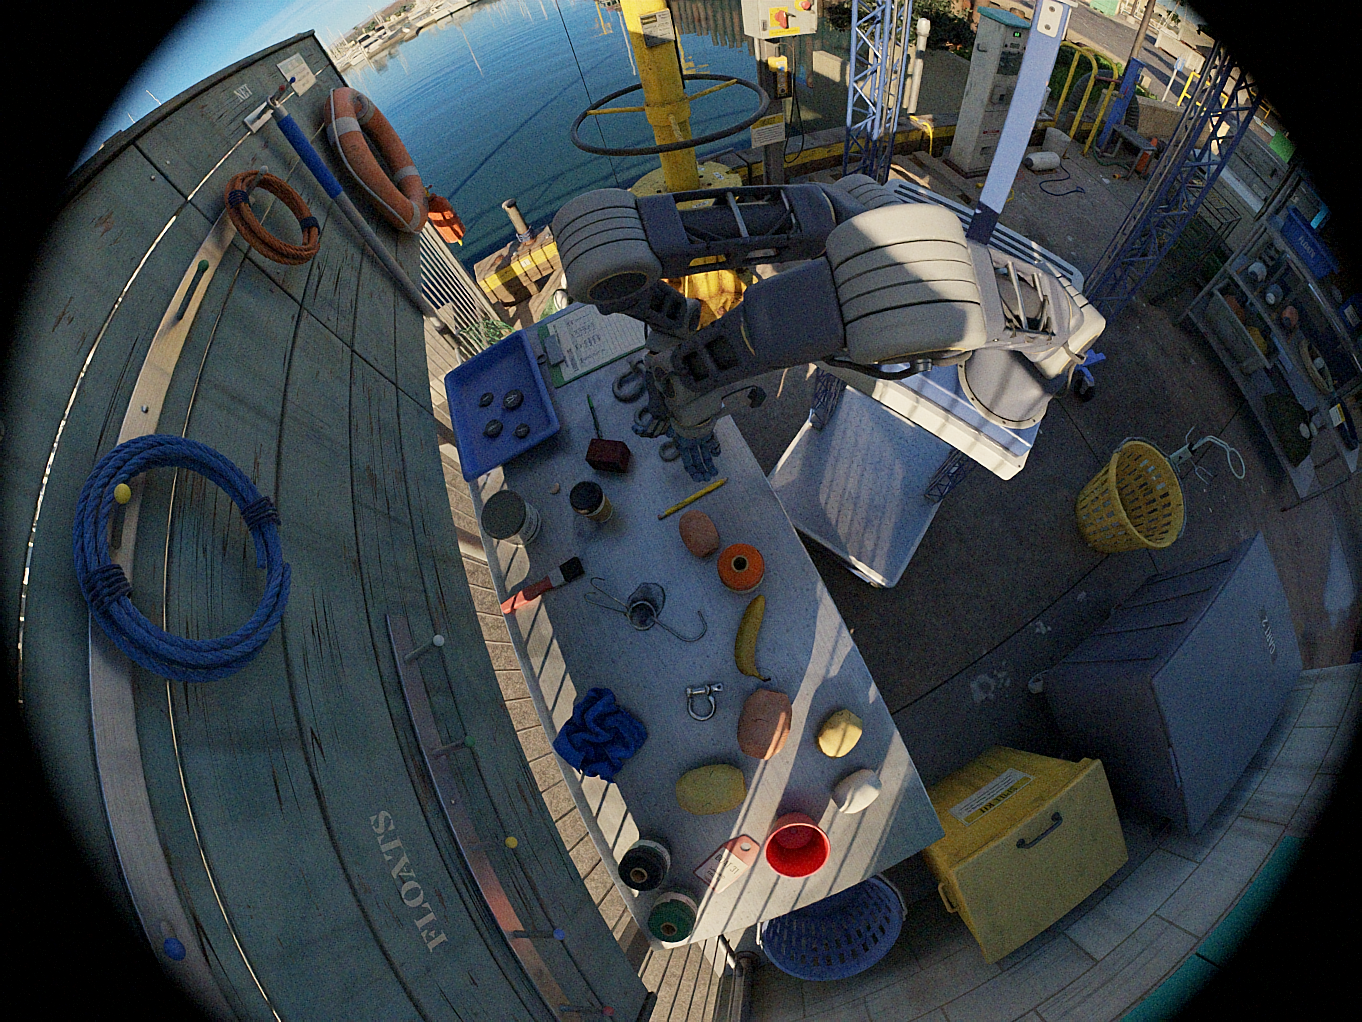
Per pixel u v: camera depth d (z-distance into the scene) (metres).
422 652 0.529
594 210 0.363
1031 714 1.343
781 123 1.733
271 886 0.183
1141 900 0.492
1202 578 0.829
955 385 0.578
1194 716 0.592
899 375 0.286
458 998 0.257
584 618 0.854
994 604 1.510
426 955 0.272
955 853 0.829
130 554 0.188
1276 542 1.179
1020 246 0.623
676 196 0.396
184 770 0.170
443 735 0.544
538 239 2.108
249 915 0.143
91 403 0.159
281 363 0.488
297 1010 0.110
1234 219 0.971
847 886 0.615
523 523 0.860
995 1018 0.463
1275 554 1.165
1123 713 0.791
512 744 0.694
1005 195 0.418
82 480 0.146
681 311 0.665
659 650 0.814
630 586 0.860
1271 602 0.589
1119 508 1.194
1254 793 0.418
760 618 0.776
